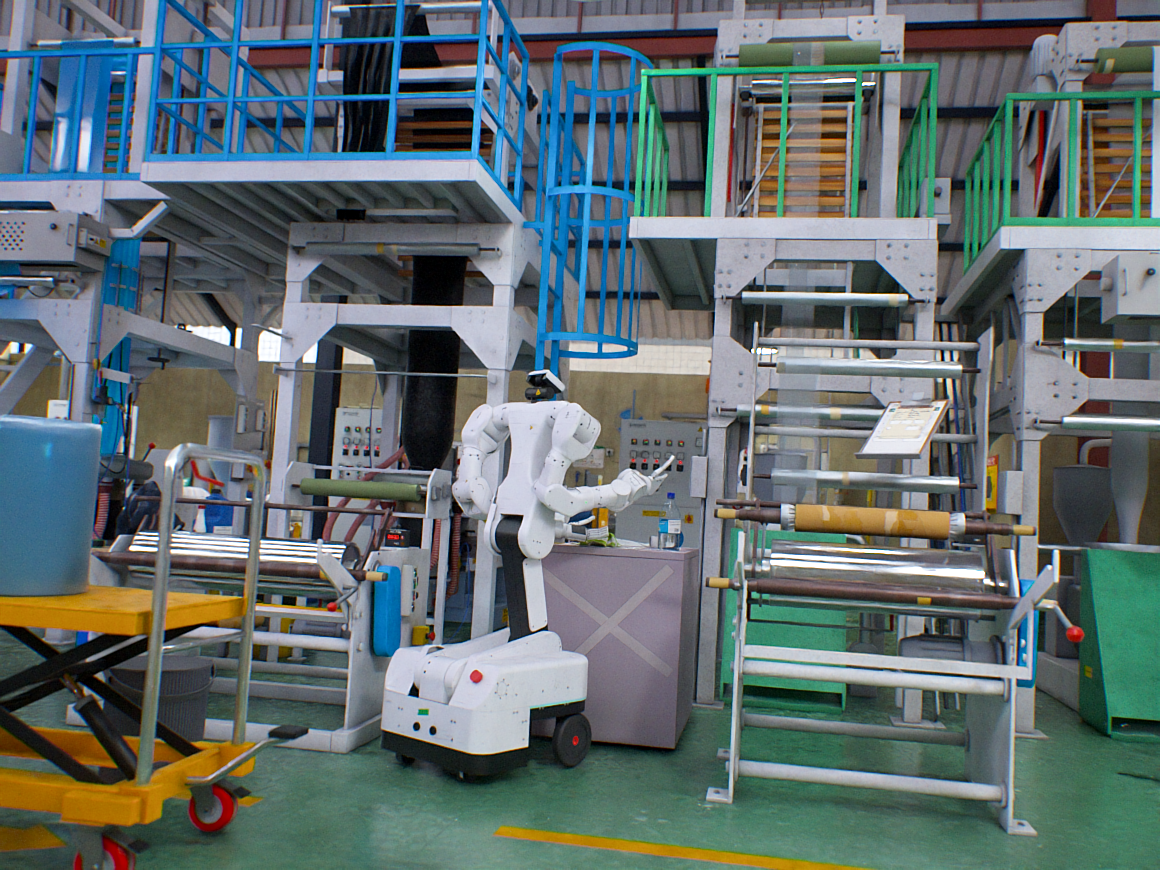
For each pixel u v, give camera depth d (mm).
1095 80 9045
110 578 3959
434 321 5994
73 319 5902
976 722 3638
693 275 6344
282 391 6125
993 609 3112
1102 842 3064
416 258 6719
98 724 2511
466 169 5237
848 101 5966
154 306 8307
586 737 3660
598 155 11278
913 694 4771
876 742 4333
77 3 7179
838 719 4810
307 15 10739
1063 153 5163
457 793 3191
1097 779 3885
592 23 10139
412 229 6069
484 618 5783
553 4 10276
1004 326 5424
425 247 5897
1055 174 10411
